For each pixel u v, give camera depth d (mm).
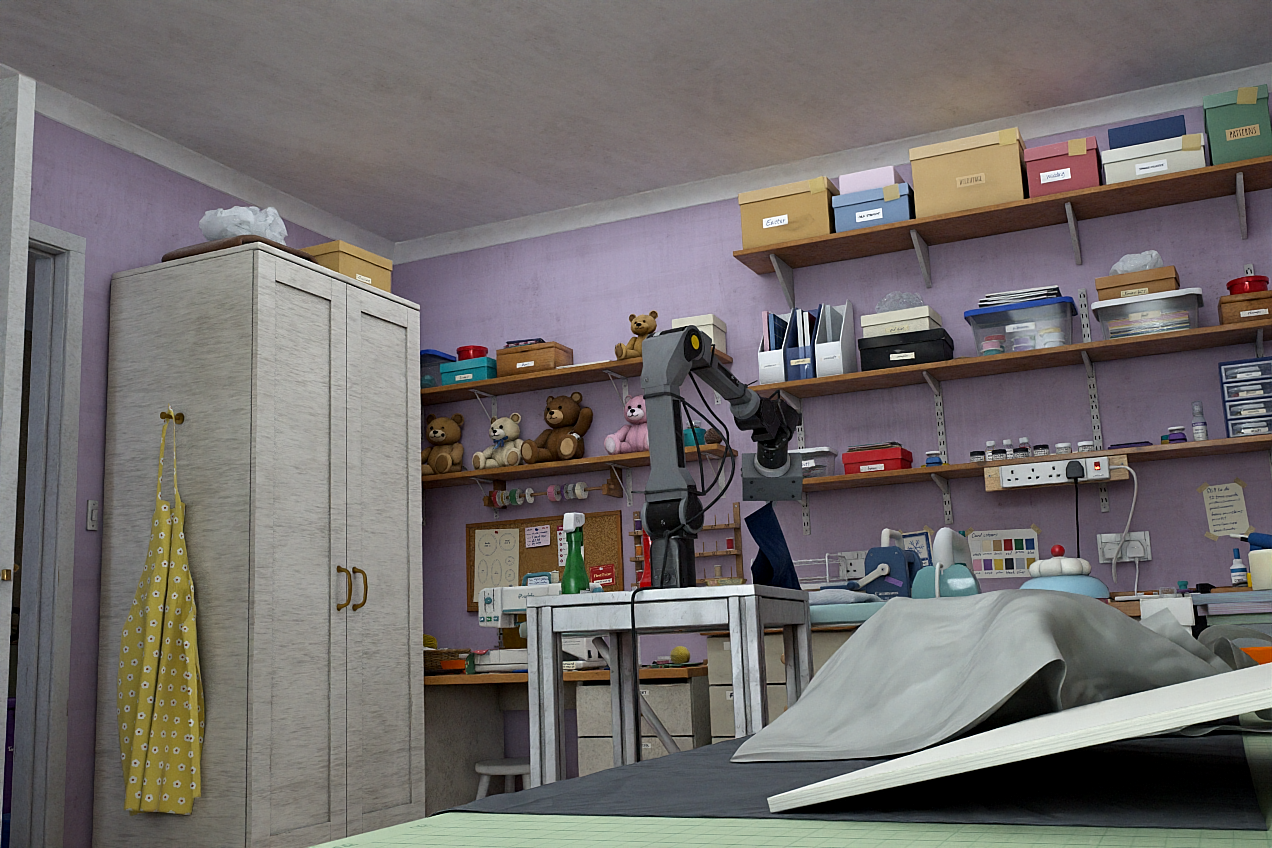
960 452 3980
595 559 4464
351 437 3744
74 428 3515
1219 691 460
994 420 3949
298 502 3505
